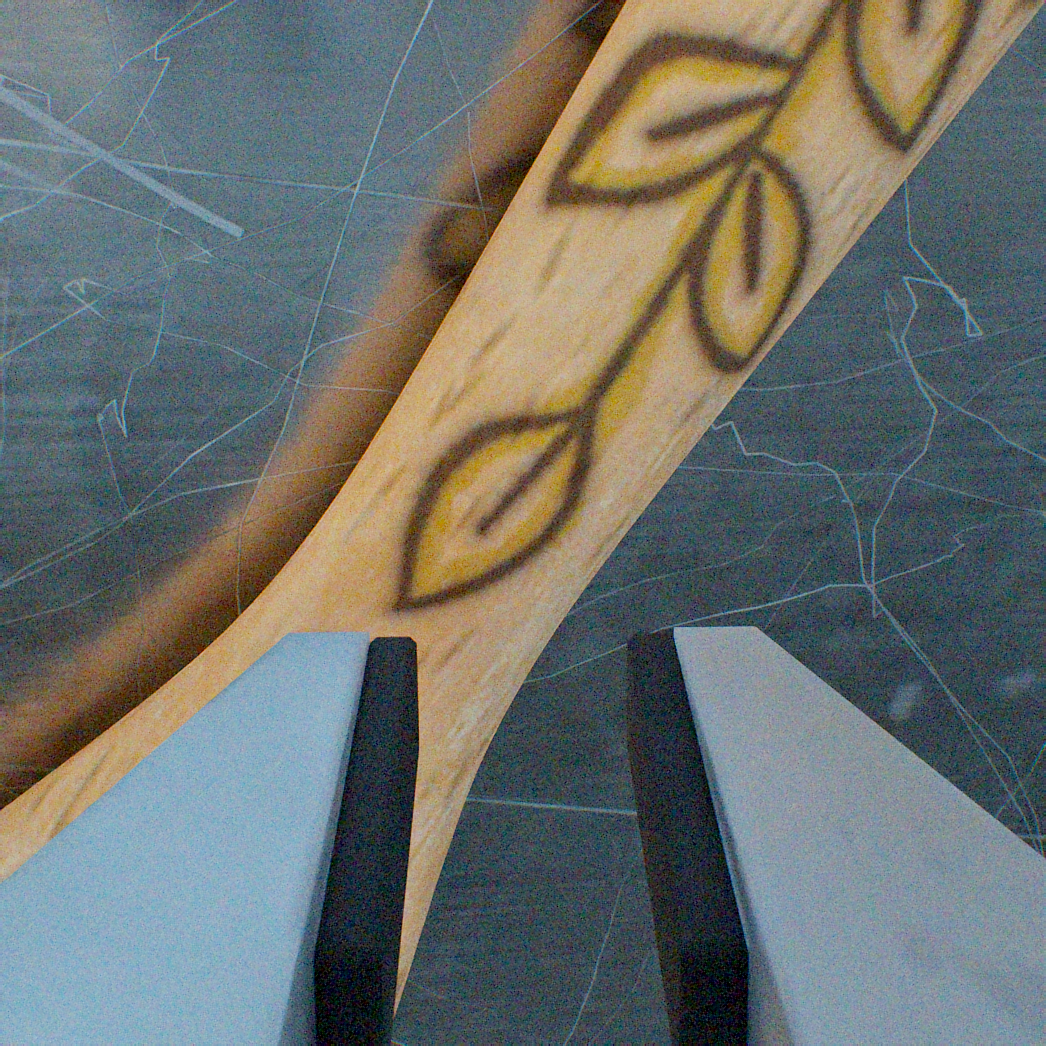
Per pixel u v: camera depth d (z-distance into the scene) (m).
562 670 0.160
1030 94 0.149
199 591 0.152
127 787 0.081
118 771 0.147
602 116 0.134
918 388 0.157
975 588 0.165
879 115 0.134
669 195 0.134
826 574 0.162
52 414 0.144
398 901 0.082
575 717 0.162
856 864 0.072
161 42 0.136
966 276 0.154
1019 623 0.167
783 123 0.133
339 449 0.149
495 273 0.138
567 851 0.167
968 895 0.070
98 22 0.134
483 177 0.144
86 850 0.074
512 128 0.143
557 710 0.162
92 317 0.142
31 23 0.134
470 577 0.144
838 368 0.155
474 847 0.165
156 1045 0.060
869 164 0.136
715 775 0.082
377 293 0.145
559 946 0.171
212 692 0.146
